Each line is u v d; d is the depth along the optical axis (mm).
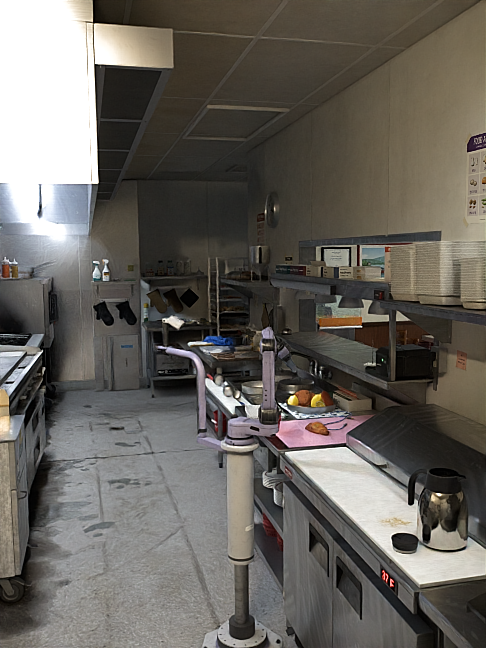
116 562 3787
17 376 4598
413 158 3186
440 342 3001
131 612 3254
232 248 8964
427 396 3134
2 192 5321
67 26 2447
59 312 8499
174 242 8765
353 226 3929
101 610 3275
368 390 3690
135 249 8650
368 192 3705
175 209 8724
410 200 3230
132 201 8577
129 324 8661
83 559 3829
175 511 4534
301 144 4809
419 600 1670
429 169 3043
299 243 4922
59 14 2435
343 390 3773
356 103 3823
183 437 6377
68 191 5442
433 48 2971
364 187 3755
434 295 2525
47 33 2433
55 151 2483
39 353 5483
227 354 5483
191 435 6445
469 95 2709
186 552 3906
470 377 2773
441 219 2955
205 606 3303
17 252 8300
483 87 2613
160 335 8848
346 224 4033
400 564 1820
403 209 3305
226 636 2852
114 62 2500
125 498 4786
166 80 2728
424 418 2749
